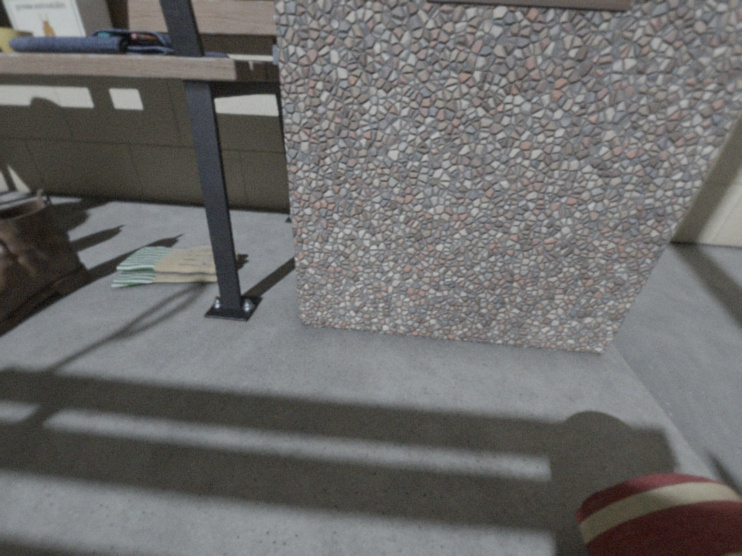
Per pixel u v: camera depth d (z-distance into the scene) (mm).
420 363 562
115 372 515
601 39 358
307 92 417
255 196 1156
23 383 488
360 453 422
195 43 446
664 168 419
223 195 556
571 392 521
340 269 551
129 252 856
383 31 376
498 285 535
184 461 402
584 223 468
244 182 1133
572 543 344
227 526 346
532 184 447
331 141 445
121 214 1077
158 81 991
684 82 370
